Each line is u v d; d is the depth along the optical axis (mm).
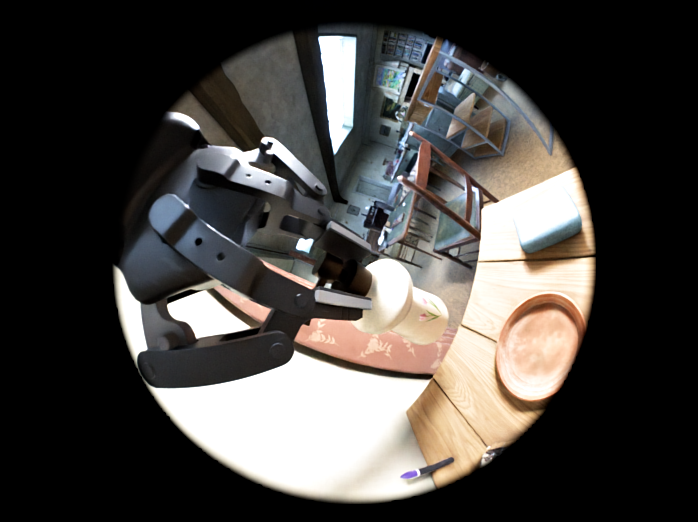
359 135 4499
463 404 82
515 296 92
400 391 255
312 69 525
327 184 3869
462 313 800
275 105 777
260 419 87
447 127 912
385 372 336
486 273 157
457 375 127
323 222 65
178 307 163
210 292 342
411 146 1570
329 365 311
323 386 228
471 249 899
